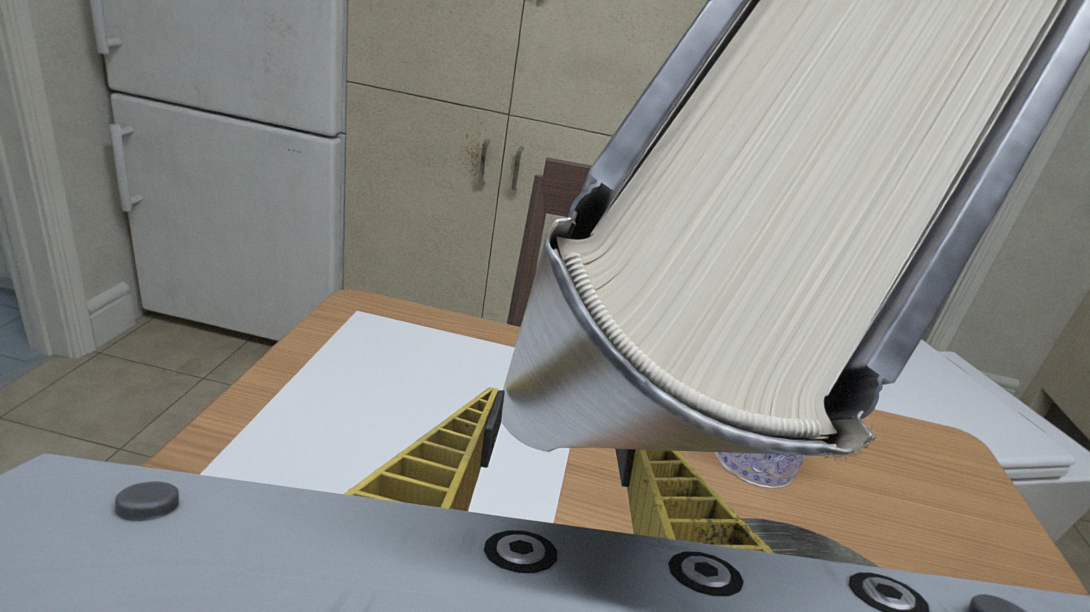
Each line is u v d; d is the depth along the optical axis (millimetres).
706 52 64
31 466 77
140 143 1657
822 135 67
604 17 1393
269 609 59
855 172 66
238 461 497
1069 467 1125
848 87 68
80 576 60
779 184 65
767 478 566
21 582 58
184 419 1592
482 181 1573
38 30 1422
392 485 125
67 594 57
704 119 66
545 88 1479
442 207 1652
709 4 65
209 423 528
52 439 1468
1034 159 1905
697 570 73
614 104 1470
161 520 70
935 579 79
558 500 517
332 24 1447
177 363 1776
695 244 63
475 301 1759
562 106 1491
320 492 80
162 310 1889
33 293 1623
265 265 1760
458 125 1551
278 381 590
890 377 59
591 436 116
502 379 650
